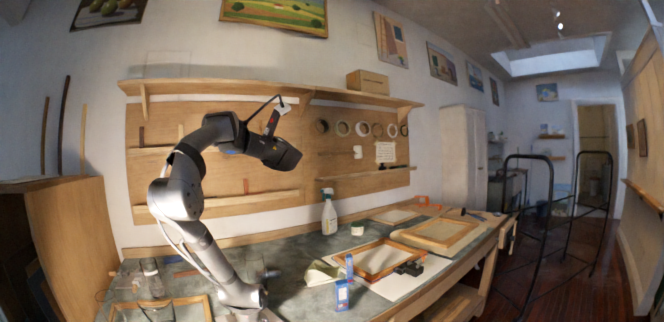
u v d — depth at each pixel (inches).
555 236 83.14
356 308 23.17
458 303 48.88
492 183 88.18
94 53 25.20
